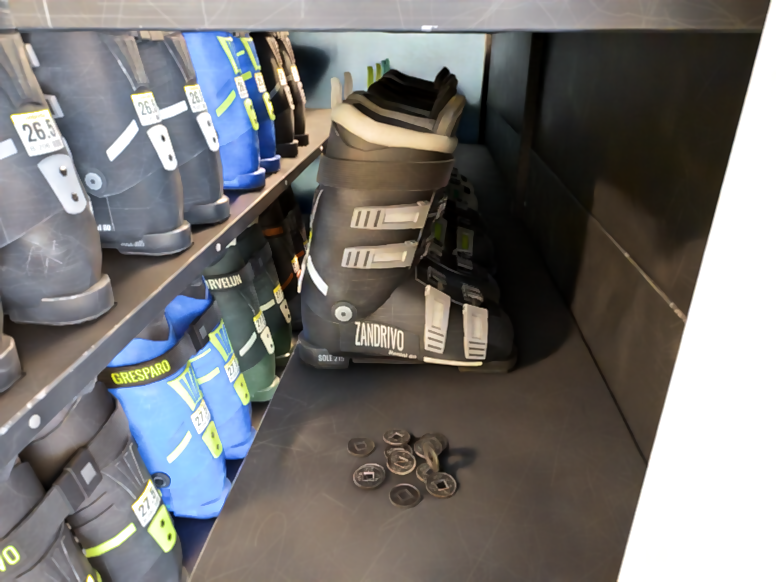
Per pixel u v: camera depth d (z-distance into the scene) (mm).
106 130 588
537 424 573
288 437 553
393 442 540
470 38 2194
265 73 1152
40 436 550
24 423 390
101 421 594
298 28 211
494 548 433
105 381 704
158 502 666
